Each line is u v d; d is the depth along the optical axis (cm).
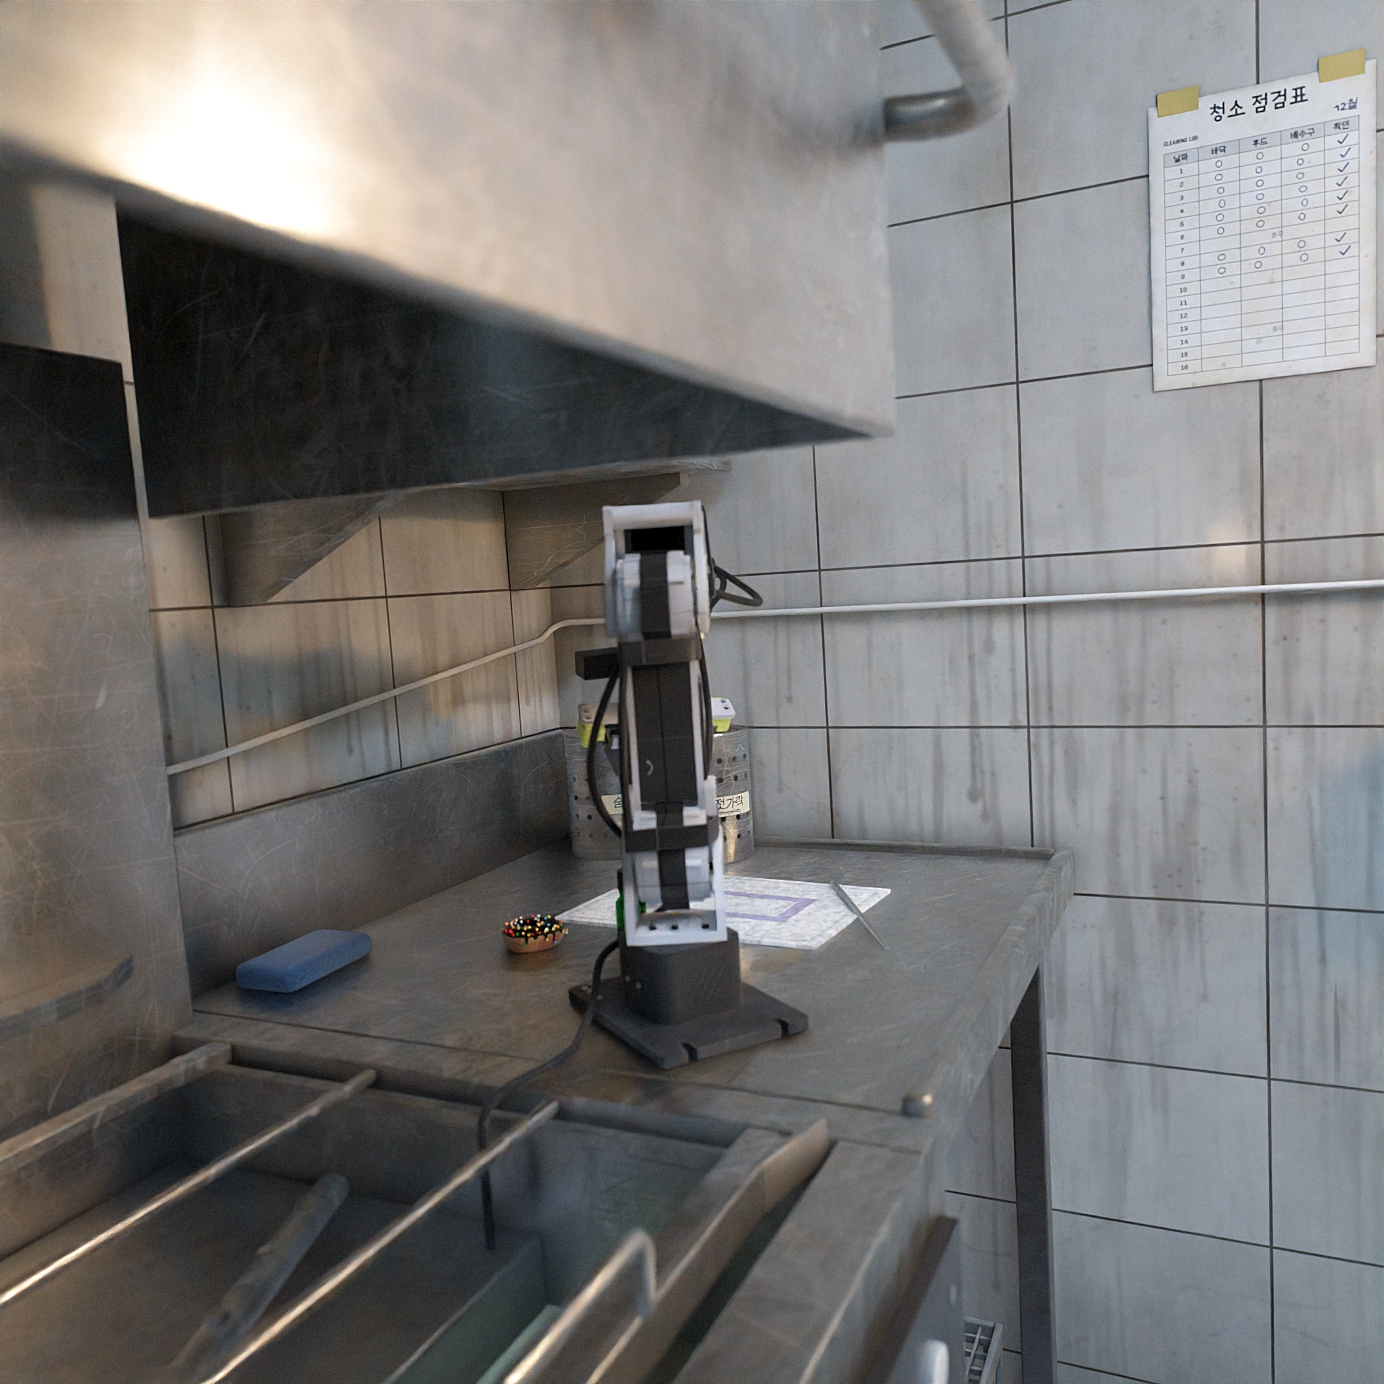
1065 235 129.9
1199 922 132.3
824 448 144.7
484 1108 80.0
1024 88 130.0
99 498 91.3
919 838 145.3
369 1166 88.9
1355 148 117.2
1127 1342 141.5
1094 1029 138.8
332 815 121.6
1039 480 134.2
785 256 52.0
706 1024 88.9
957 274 135.4
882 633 144.3
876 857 141.1
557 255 34.7
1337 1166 129.1
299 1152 91.9
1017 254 132.3
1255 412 123.9
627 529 94.1
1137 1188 138.8
